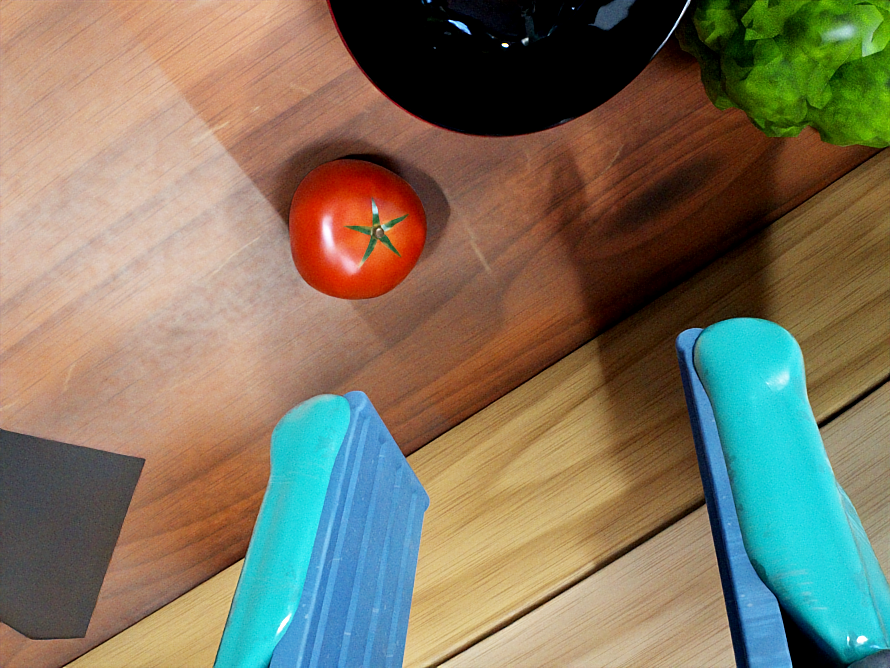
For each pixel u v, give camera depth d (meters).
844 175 0.498
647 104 0.409
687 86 0.411
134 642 0.509
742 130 0.443
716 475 0.074
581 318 0.492
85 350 0.380
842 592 0.062
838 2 0.272
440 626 0.424
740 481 0.072
